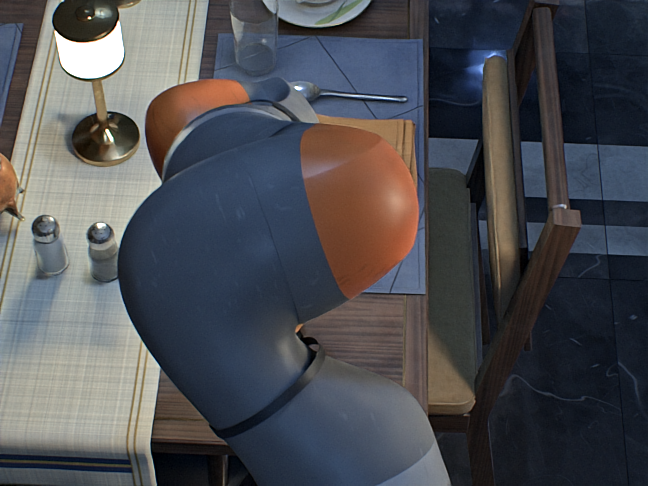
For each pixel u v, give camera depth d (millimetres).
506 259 1867
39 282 1854
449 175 2328
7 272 1862
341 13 2135
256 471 1043
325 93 2039
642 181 2936
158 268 996
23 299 1838
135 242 1006
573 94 3078
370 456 1018
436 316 2159
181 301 995
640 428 2593
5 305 1832
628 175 2945
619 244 2840
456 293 2188
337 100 2047
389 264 1026
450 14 3218
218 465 2266
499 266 1885
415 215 1042
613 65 3130
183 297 994
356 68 2085
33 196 1938
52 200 1935
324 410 1018
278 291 997
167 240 994
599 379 2654
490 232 1908
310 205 989
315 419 1015
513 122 1976
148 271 999
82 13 1799
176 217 995
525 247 1849
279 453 1018
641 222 2873
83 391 1758
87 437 1719
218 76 2070
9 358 1785
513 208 1891
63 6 1815
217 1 2167
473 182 2308
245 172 1002
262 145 1027
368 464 1017
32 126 2012
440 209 2282
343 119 2011
